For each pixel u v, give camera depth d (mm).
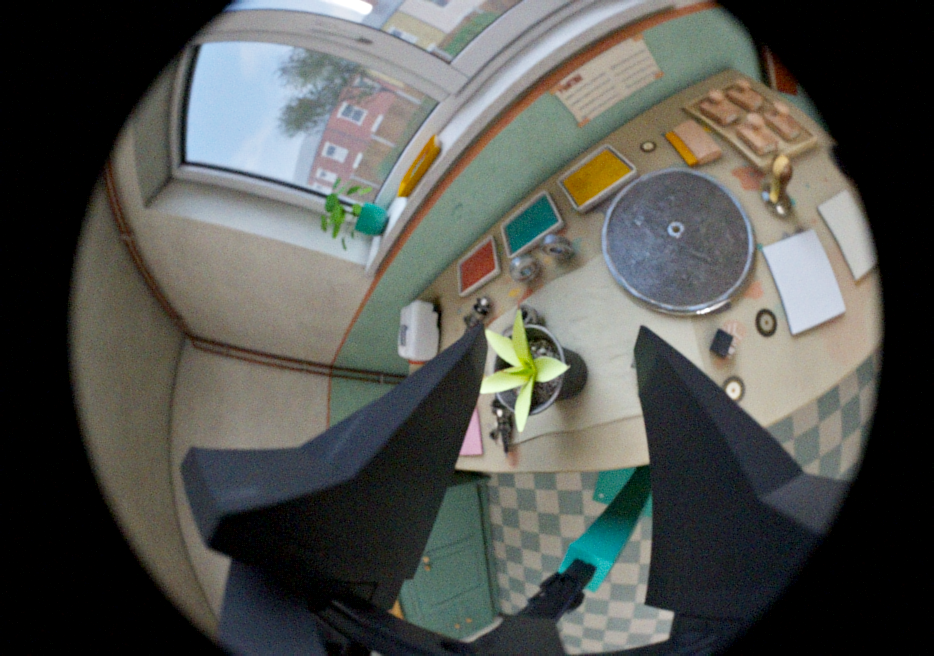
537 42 223
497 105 297
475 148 407
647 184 279
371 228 582
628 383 284
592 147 381
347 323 1049
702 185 199
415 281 830
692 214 219
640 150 290
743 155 120
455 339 641
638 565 577
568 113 322
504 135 380
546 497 1148
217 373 950
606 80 228
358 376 1747
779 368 109
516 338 281
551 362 255
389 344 1341
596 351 334
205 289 562
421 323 654
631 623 352
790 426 263
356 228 569
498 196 535
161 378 492
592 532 344
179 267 392
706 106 134
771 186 87
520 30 205
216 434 801
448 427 55
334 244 653
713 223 193
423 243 663
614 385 300
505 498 1369
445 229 624
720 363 184
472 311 538
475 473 1646
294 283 710
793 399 82
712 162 178
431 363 56
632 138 301
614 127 333
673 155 236
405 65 277
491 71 326
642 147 284
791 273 92
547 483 1175
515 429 422
